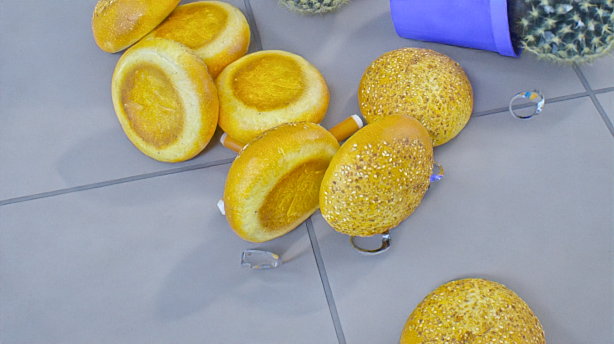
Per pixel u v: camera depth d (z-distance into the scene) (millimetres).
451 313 547
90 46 748
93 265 615
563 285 600
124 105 663
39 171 667
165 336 580
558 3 683
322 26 760
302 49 743
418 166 596
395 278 605
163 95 648
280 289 601
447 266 610
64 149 679
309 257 616
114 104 670
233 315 589
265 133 595
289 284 603
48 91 717
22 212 643
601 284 600
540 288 599
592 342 574
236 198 582
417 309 564
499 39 689
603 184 652
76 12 775
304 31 756
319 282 604
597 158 667
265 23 763
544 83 715
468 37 701
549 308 589
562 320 584
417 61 684
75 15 772
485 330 540
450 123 663
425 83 666
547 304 591
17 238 630
